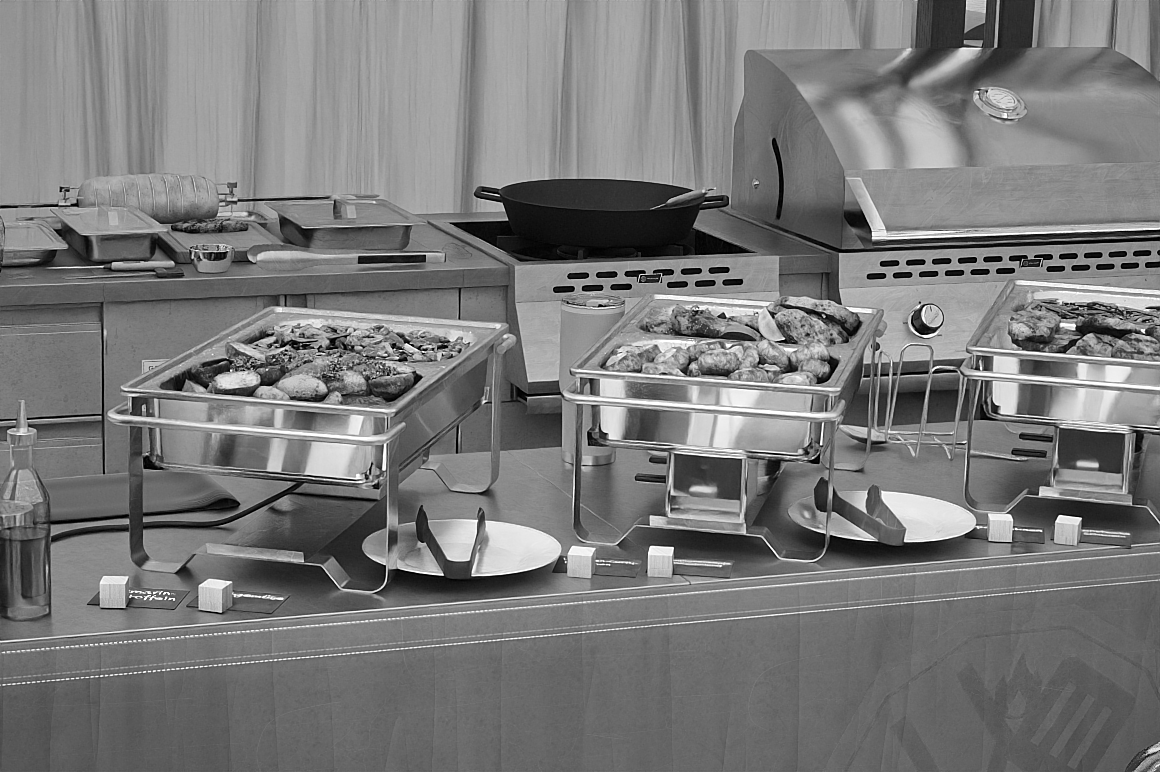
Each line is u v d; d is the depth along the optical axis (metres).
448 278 5.330
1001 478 3.856
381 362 3.337
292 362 3.362
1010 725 3.514
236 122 5.991
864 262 5.621
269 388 3.235
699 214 6.097
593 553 3.315
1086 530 3.591
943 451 4.005
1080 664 3.532
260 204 6.087
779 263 5.588
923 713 3.456
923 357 5.620
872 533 3.430
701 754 3.351
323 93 6.029
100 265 5.247
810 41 6.394
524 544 3.397
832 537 3.525
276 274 5.209
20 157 5.795
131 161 5.903
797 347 3.613
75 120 5.821
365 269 5.290
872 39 6.442
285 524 3.393
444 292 5.354
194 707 3.098
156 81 5.874
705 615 3.315
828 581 3.368
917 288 5.669
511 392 5.457
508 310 5.391
